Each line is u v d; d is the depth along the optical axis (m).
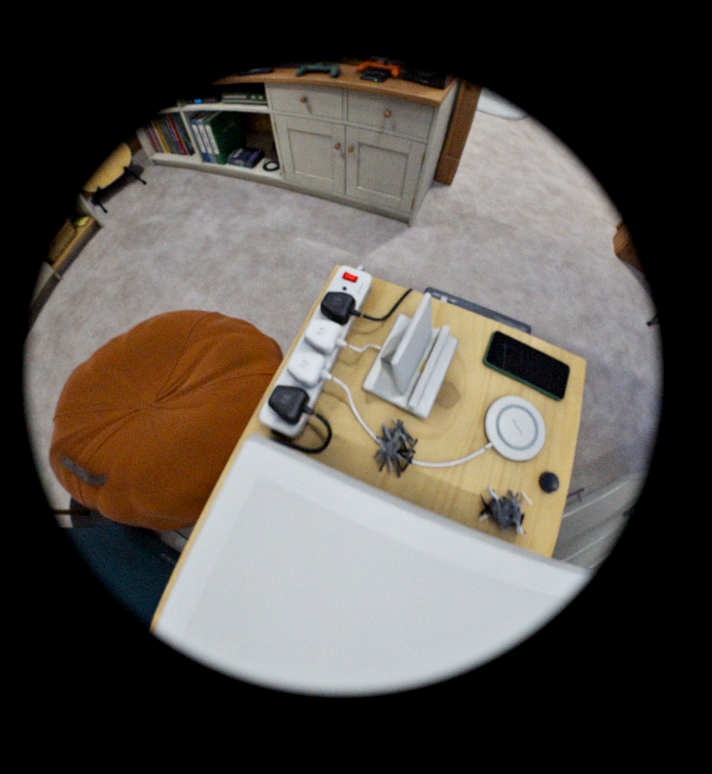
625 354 1.135
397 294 0.504
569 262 1.315
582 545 0.574
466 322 0.483
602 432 1.017
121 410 0.714
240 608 0.187
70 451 0.584
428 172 1.197
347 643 0.178
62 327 1.211
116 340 0.843
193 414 0.696
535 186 1.526
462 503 0.384
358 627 0.182
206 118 1.237
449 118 1.196
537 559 0.199
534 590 0.187
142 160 1.683
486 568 0.195
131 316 1.219
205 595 0.189
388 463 0.404
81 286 1.295
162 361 0.844
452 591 0.190
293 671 0.170
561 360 0.458
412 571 0.196
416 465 0.403
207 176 1.559
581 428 1.025
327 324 0.422
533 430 0.407
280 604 0.188
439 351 0.426
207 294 1.251
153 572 0.694
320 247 1.336
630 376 1.098
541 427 0.408
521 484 0.391
